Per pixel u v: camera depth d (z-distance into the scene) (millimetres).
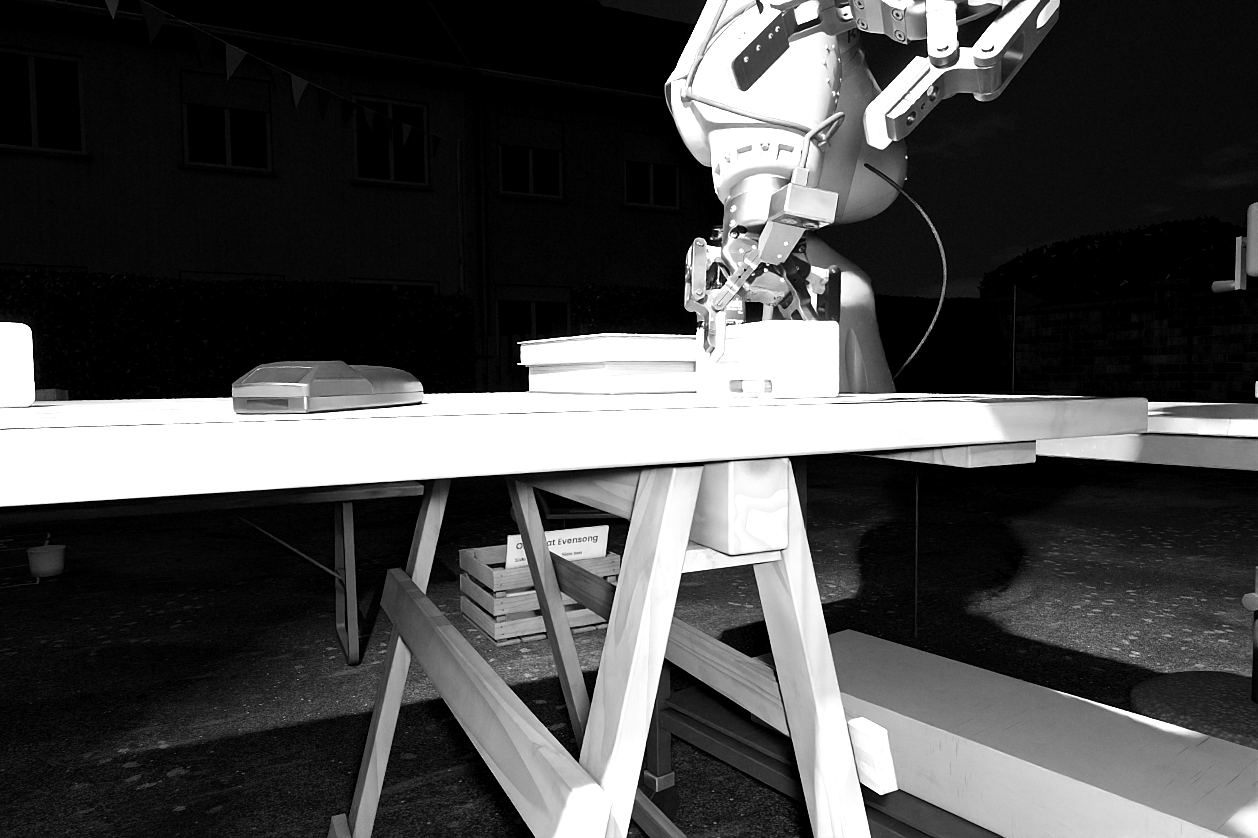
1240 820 803
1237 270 1681
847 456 7666
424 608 878
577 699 1125
